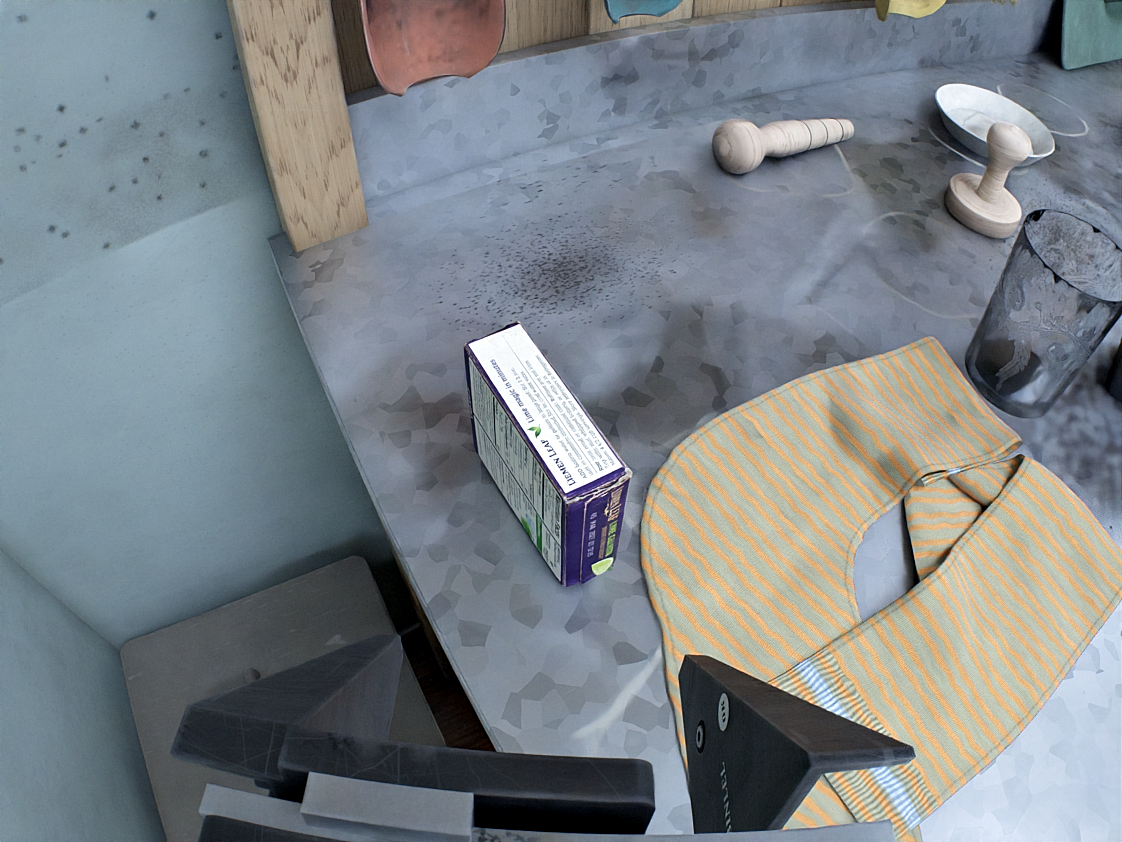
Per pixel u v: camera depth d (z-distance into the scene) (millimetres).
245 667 714
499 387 289
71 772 508
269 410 639
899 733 268
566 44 473
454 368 391
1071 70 705
